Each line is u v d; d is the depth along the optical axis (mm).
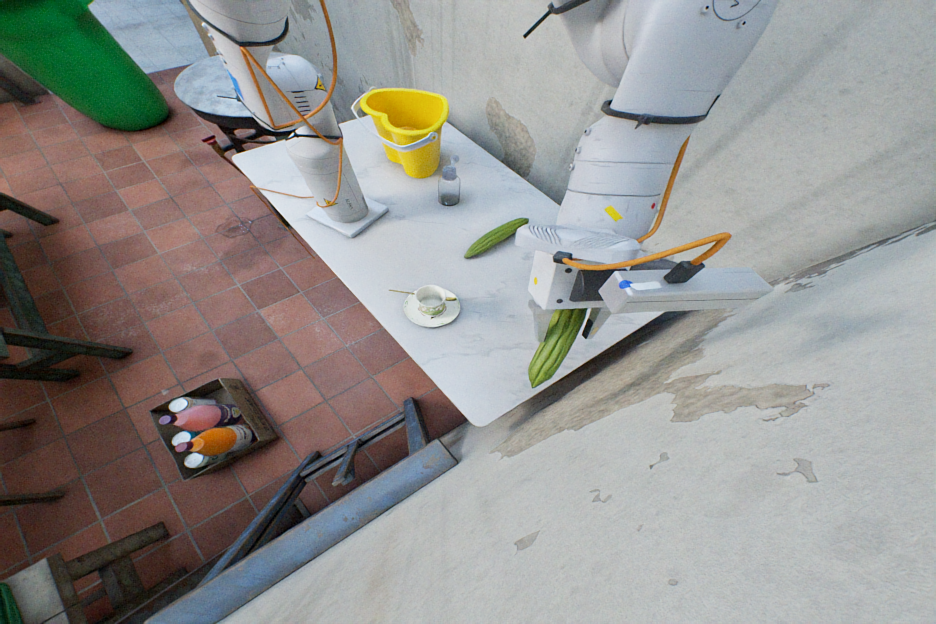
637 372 465
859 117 355
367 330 1378
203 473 1036
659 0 156
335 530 507
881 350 190
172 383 1237
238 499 1084
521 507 260
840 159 388
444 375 574
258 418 1141
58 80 1488
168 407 1139
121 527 1033
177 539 1027
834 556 102
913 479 110
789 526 119
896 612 82
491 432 676
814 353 231
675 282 181
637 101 188
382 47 927
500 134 803
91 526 1030
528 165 803
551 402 618
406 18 776
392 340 1365
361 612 243
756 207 489
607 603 132
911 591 84
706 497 157
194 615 454
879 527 102
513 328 622
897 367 168
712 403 245
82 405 1185
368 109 651
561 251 233
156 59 2142
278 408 1219
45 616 622
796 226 467
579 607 137
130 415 1179
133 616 518
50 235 1497
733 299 191
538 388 573
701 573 121
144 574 985
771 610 98
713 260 601
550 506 235
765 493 139
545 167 764
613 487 212
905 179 360
